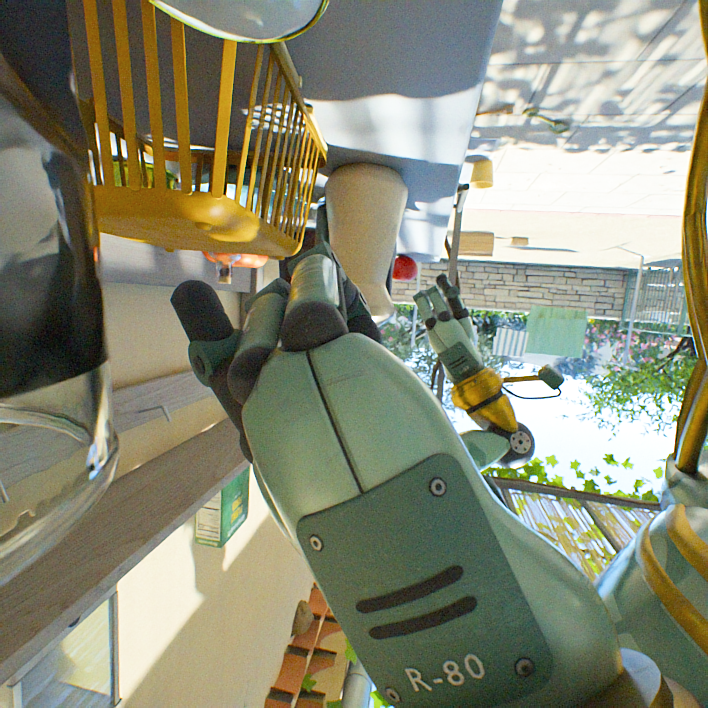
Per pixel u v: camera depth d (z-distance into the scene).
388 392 0.072
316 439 0.070
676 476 0.192
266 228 0.201
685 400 0.216
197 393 0.808
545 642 0.062
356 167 0.300
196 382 0.800
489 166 2.443
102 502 0.571
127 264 0.589
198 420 0.881
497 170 2.630
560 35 1.320
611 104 1.721
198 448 0.790
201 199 0.147
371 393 0.072
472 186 2.579
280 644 1.679
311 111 0.218
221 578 1.069
